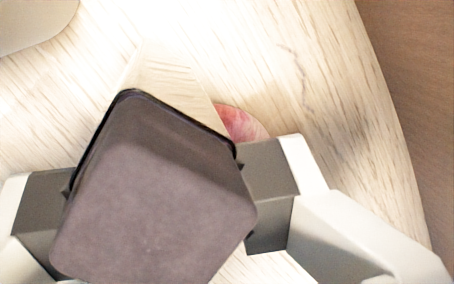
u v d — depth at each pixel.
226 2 0.135
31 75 0.131
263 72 0.148
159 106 0.059
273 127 0.159
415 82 0.134
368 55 0.154
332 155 0.171
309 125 0.162
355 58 0.153
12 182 0.062
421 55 0.119
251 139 0.122
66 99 0.138
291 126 0.160
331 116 0.162
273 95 0.153
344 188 0.180
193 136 0.052
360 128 0.168
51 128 0.141
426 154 0.159
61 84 0.135
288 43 0.146
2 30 0.064
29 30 0.082
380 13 0.129
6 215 0.056
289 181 0.058
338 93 0.159
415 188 0.191
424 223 0.204
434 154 0.151
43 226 0.054
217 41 0.140
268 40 0.144
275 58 0.147
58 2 0.095
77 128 0.143
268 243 0.065
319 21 0.144
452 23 0.094
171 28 0.135
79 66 0.134
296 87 0.154
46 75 0.132
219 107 0.127
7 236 0.052
